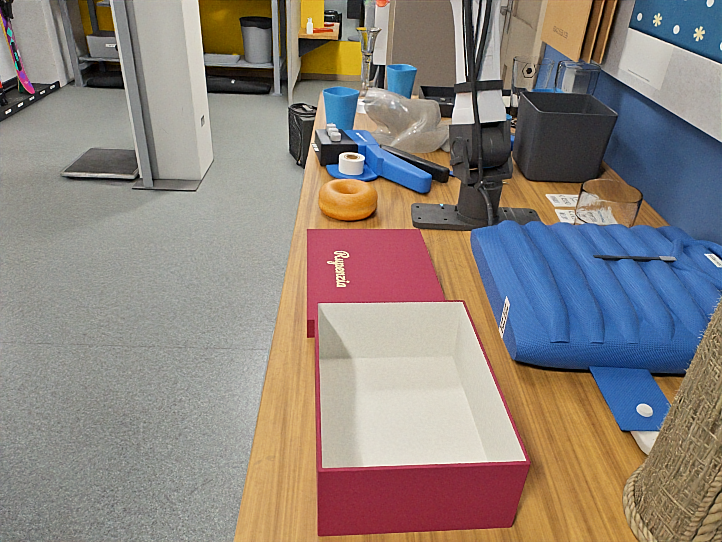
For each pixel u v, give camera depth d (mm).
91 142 3622
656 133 958
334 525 416
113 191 3013
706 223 818
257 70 5247
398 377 569
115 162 3235
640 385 547
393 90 1345
